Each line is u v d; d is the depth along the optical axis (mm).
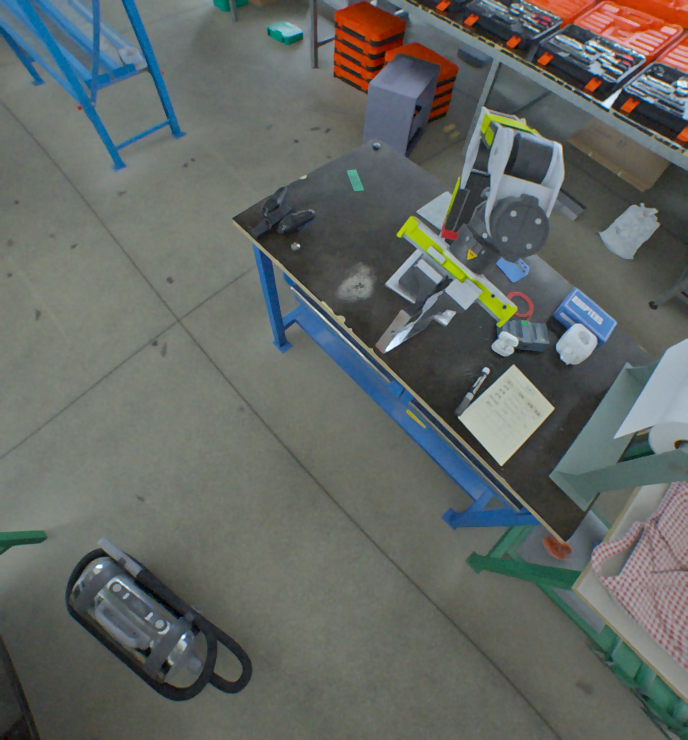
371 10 2375
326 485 1551
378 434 1645
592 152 2502
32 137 2339
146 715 1183
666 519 740
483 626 1348
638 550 719
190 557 1406
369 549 1458
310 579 1402
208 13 3121
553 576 870
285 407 1672
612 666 1168
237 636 1301
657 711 1130
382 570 1427
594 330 902
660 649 674
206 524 1462
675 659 662
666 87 1530
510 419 856
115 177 2203
